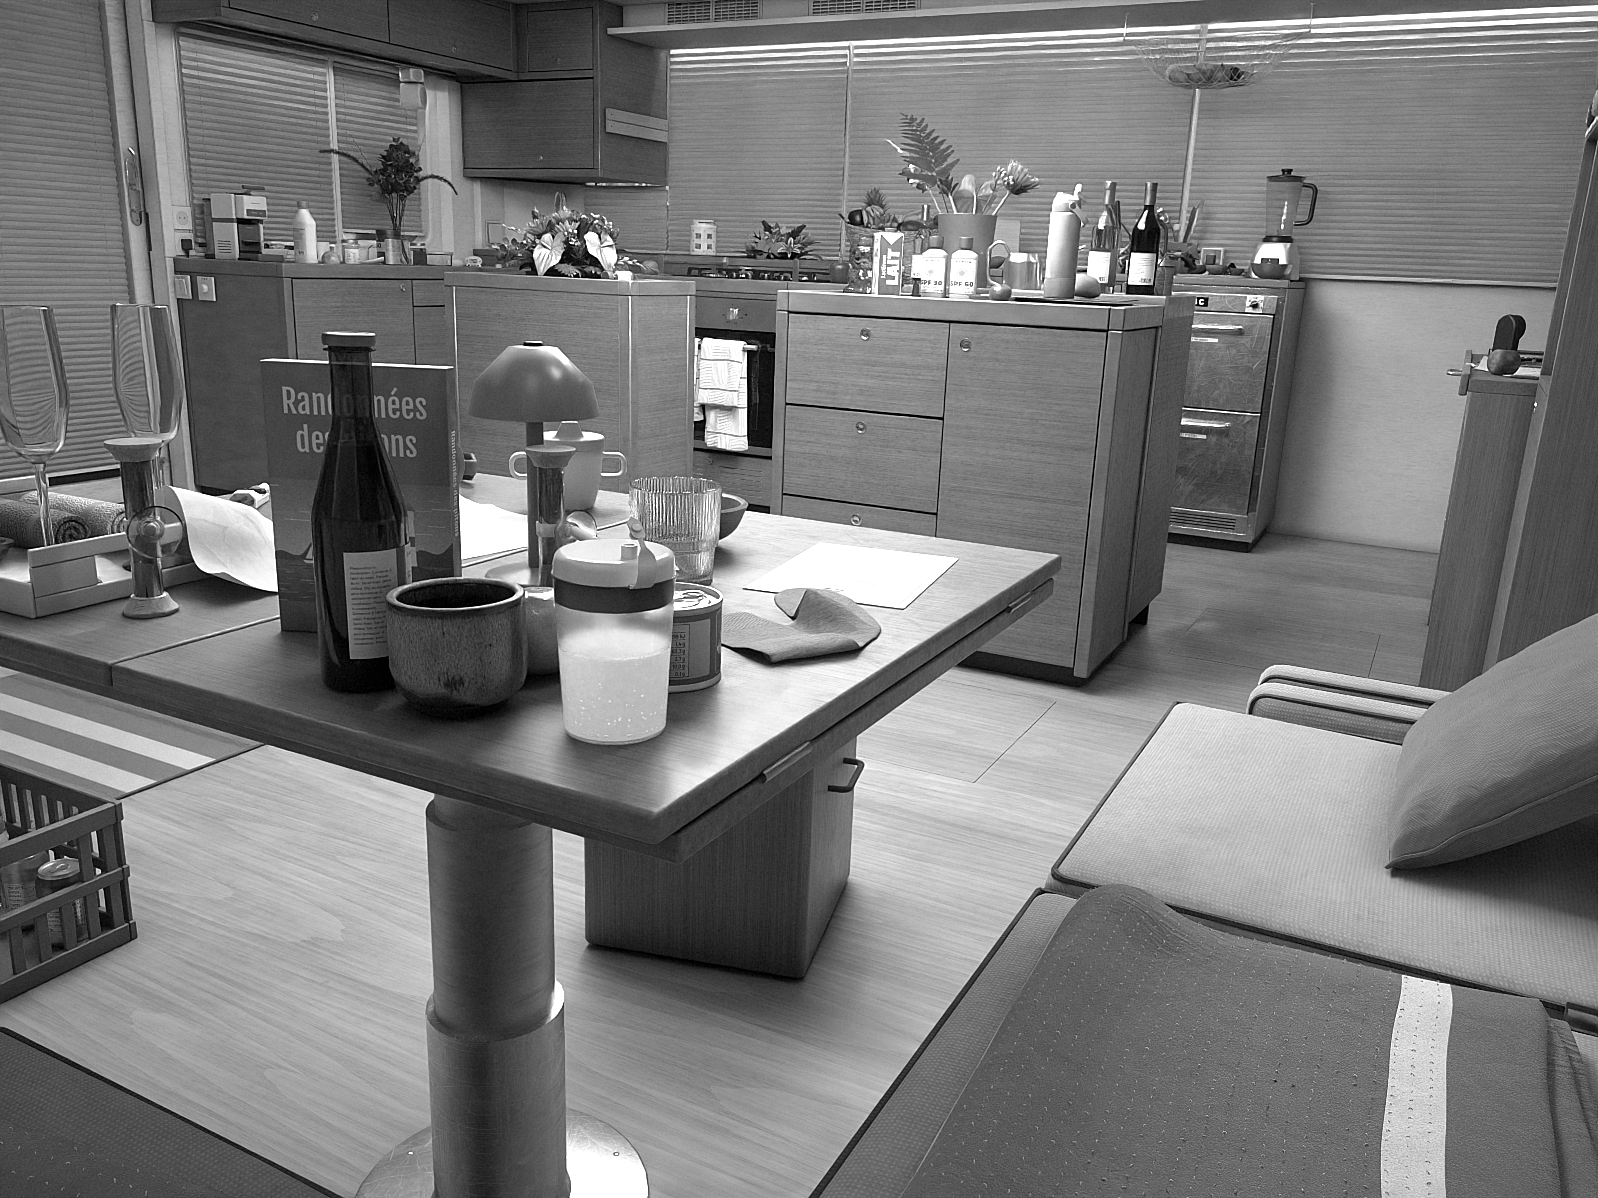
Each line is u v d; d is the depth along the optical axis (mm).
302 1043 1618
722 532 1222
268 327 4569
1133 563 3317
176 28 4579
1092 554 2973
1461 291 4630
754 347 4723
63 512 1104
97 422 4698
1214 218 4947
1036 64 5134
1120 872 1198
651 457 3894
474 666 755
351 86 5370
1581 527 2447
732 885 1776
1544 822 1148
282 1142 1439
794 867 1745
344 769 2468
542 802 688
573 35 5497
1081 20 4785
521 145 5753
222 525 1066
